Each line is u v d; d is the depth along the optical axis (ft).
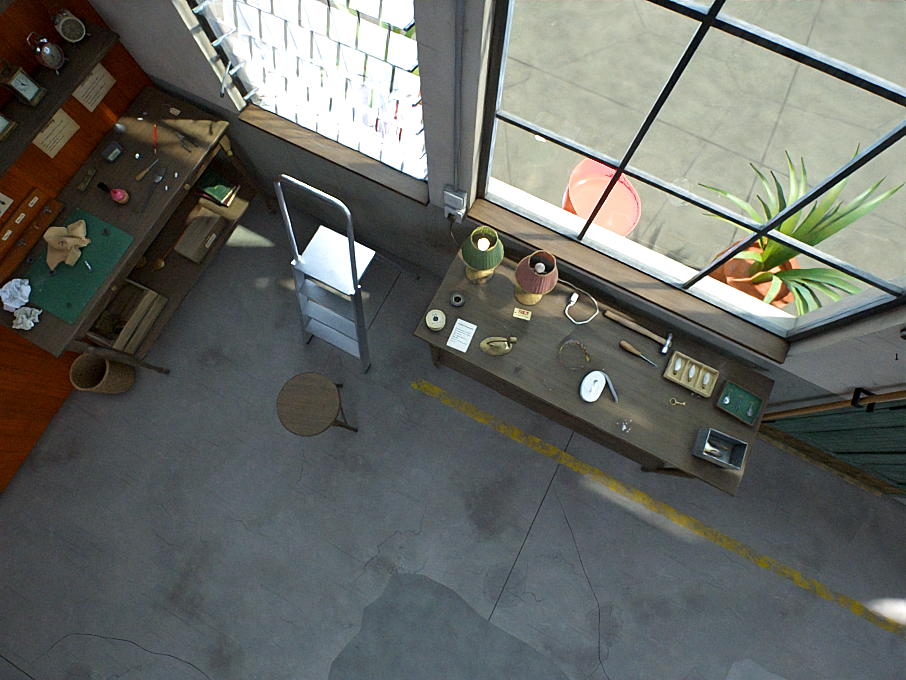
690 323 6.529
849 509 8.732
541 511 8.733
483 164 5.893
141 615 8.278
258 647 8.162
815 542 8.590
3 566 8.464
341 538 8.613
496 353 6.561
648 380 6.498
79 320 6.703
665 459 6.236
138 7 5.921
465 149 5.393
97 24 6.362
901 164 10.589
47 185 7.030
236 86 7.005
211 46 6.267
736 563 8.505
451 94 4.667
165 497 8.781
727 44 11.408
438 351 8.049
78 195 7.204
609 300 7.098
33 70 6.155
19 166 6.546
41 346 6.607
